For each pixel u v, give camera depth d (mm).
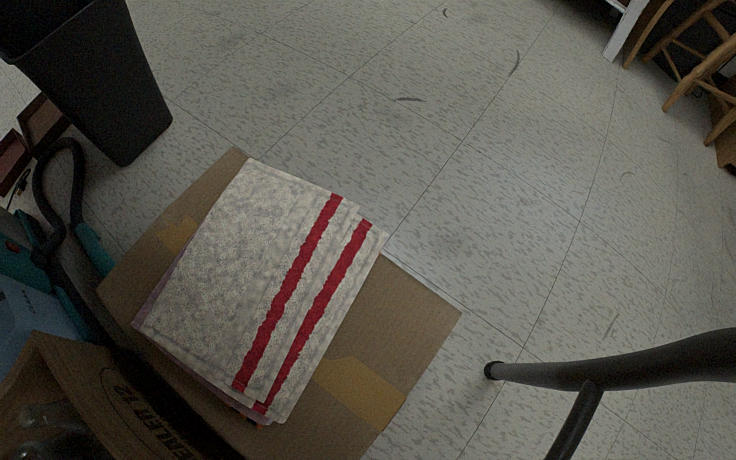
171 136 655
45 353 261
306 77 728
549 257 587
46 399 301
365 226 417
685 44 779
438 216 608
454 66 767
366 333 383
